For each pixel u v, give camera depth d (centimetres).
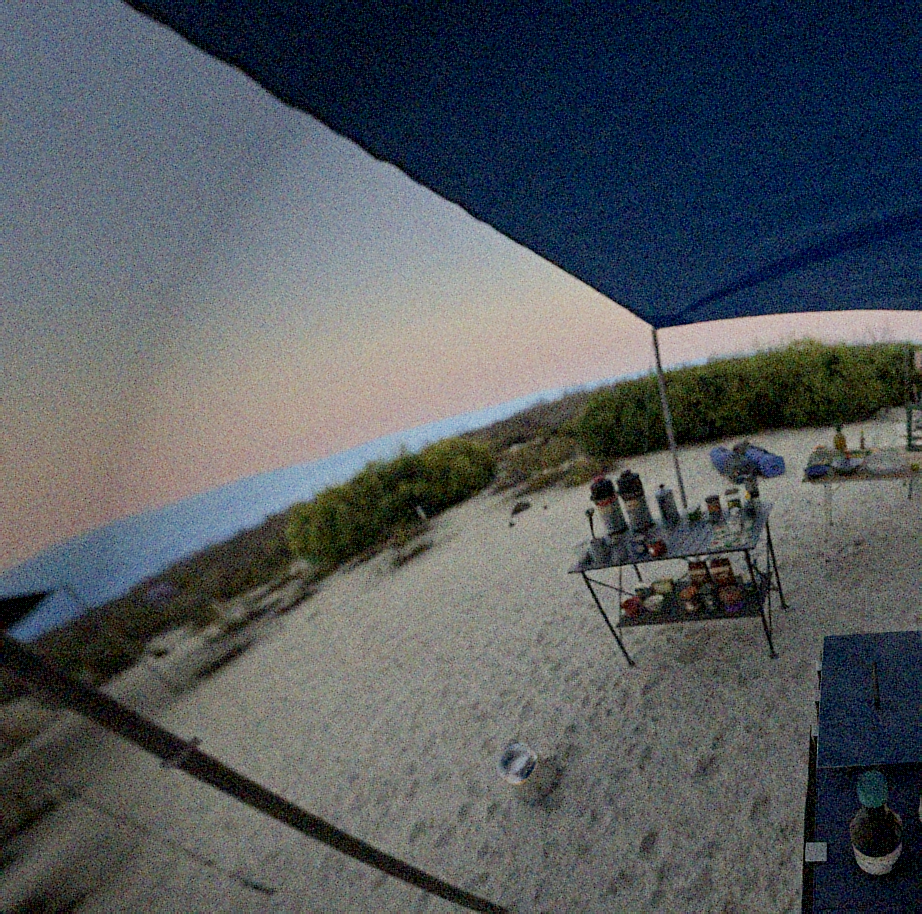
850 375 755.6
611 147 54.1
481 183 53.9
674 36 31.3
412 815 136.3
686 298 153.7
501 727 187.4
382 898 101.3
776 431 768.5
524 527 470.5
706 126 52.8
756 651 234.0
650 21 28.0
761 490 461.4
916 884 53.4
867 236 107.9
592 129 47.1
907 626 246.8
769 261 125.0
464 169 47.3
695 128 52.9
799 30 33.4
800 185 78.2
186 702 187.9
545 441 1359.5
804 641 239.4
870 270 134.7
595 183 64.4
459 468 728.2
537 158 51.2
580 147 51.2
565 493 585.1
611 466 700.0
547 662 232.5
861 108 51.5
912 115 53.9
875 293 162.8
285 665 243.5
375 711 192.6
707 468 574.3
